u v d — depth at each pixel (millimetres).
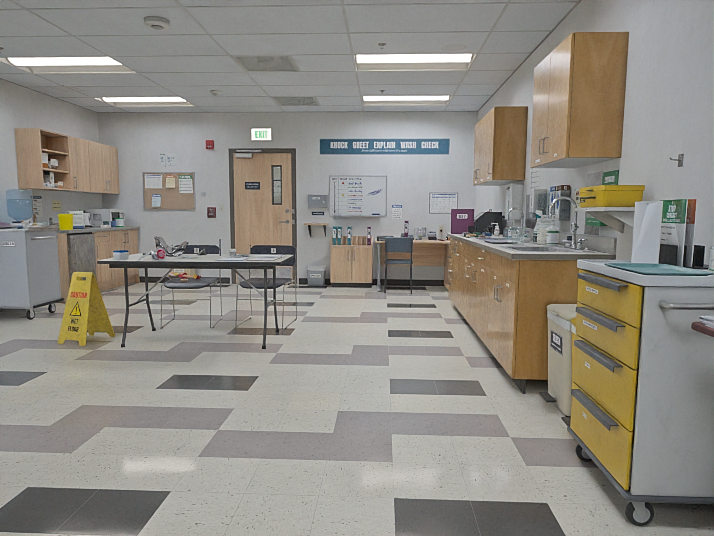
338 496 2110
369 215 8062
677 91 2526
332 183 8112
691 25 2416
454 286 5985
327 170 8107
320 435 2687
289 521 1937
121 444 2571
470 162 7990
